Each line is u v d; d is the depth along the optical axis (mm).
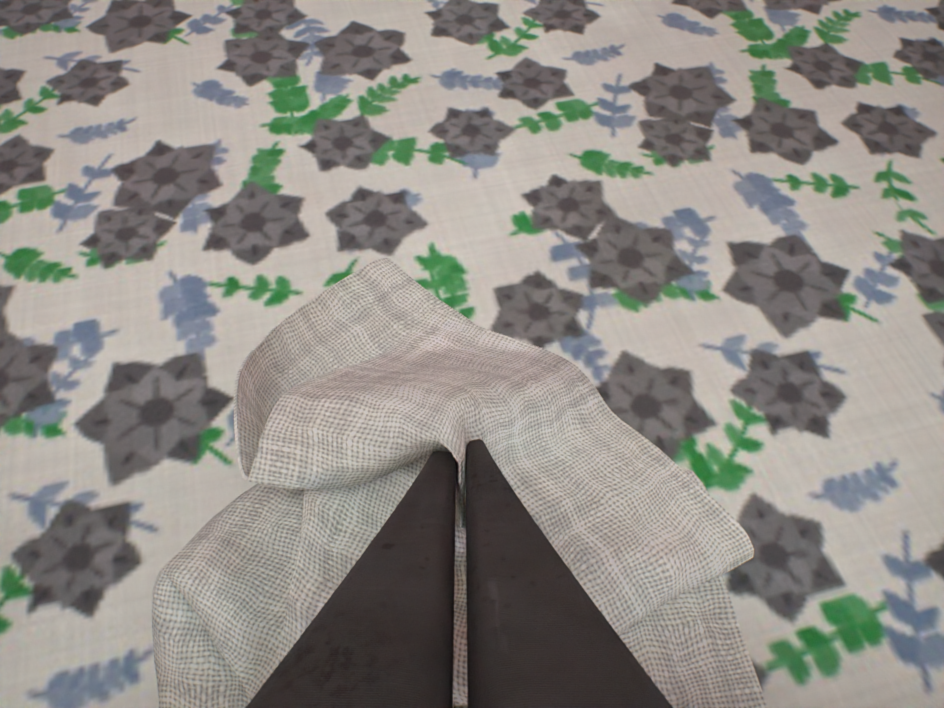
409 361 188
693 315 209
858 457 185
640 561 157
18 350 201
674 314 209
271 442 149
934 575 168
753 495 179
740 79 270
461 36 283
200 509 176
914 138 252
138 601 164
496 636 94
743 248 224
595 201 234
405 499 131
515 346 196
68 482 180
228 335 204
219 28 285
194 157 244
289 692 84
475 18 290
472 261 220
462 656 146
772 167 244
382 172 241
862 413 192
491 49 279
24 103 259
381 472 152
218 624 148
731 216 231
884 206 234
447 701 87
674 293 214
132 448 185
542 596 102
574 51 278
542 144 249
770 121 257
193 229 226
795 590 166
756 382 197
